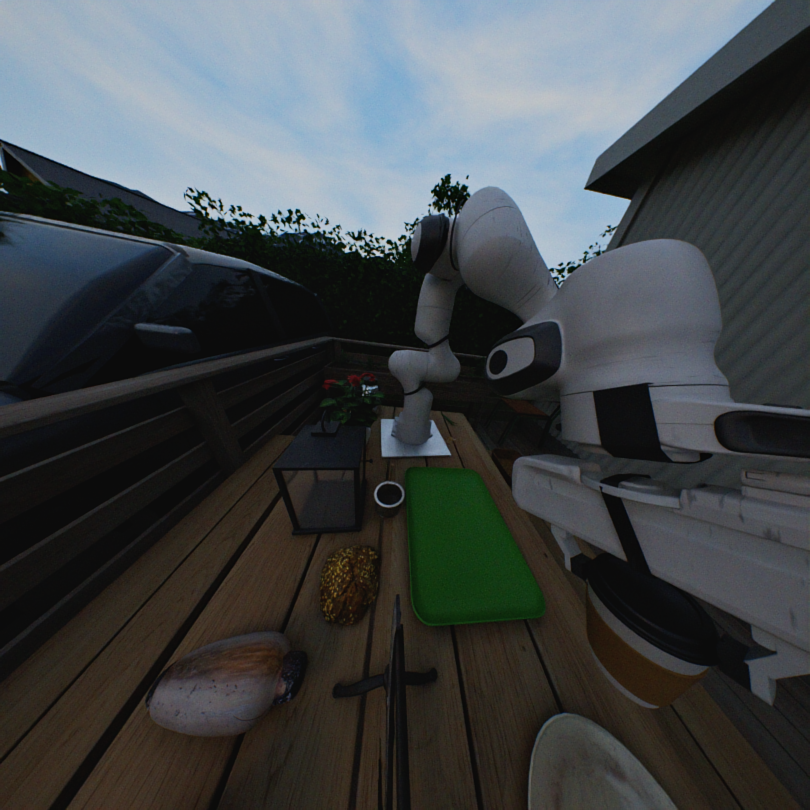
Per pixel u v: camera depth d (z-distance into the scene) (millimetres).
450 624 297
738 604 100
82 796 178
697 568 112
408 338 3119
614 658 146
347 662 264
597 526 156
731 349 1007
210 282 1003
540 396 224
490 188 289
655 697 134
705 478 1052
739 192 1043
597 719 248
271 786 191
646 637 125
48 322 558
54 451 516
